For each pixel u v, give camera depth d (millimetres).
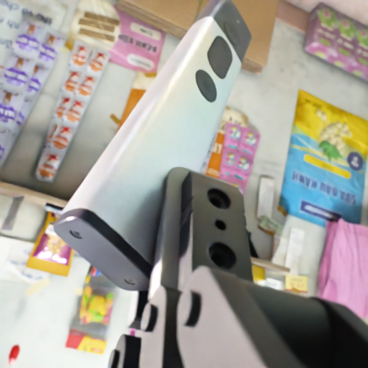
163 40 1257
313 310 52
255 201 1245
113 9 1218
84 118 1108
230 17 160
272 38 1428
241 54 159
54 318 964
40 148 1046
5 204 984
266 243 1224
